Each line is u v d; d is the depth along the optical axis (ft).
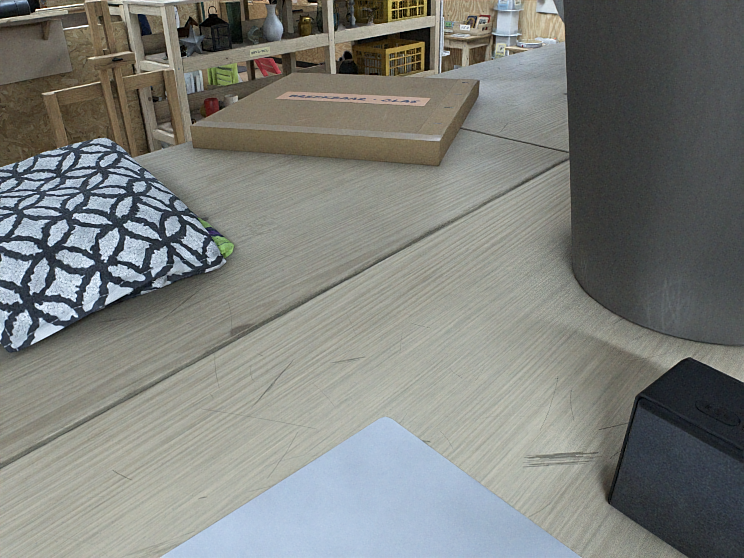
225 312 1.359
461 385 1.125
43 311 1.247
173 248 1.418
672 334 1.229
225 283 1.472
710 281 1.136
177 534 0.851
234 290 1.442
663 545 0.815
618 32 1.062
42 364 1.202
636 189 1.151
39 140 9.122
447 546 0.825
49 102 7.667
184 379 1.156
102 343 1.263
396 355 1.209
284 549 0.826
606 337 1.244
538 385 1.119
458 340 1.248
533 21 19.653
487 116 2.734
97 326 1.319
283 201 1.913
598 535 0.834
